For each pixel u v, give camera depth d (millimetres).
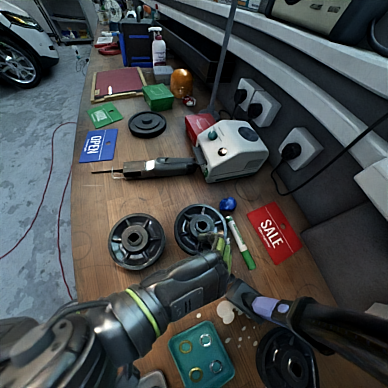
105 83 622
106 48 930
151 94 534
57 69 2674
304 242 383
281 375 201
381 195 169
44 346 72
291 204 435
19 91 2129
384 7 231
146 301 123
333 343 102
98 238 324
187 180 431
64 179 1402
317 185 367
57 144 1616
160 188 408
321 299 307
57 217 1208
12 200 1203
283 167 462
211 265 163
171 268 154
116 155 445
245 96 463
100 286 277
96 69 750
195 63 568
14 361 66
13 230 1077
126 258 283
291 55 316
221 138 374
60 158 1521
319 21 255
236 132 373
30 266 973
